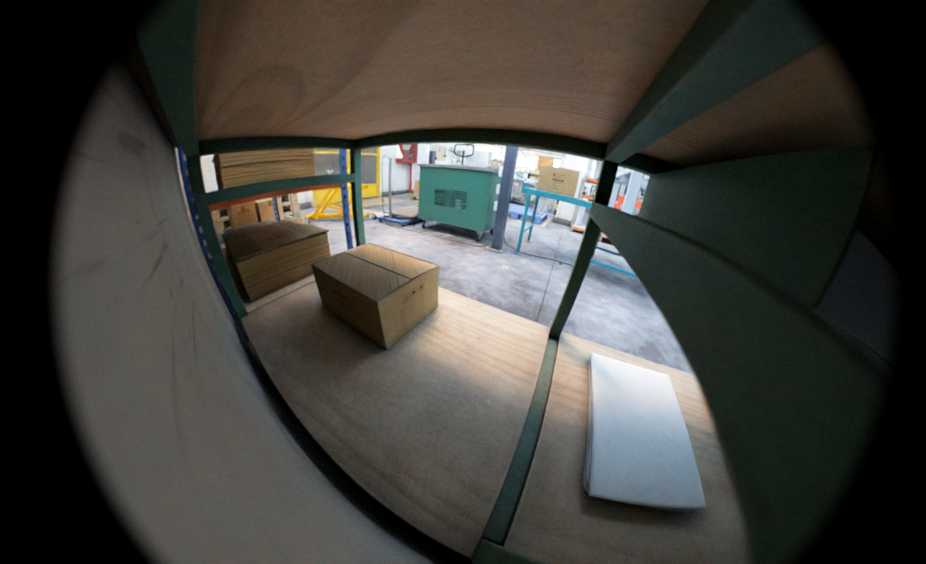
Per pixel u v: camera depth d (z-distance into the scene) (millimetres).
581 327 1017
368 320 492
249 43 61
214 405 83
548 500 245
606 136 331
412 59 162
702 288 55
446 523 207
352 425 324
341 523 116
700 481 196
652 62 91
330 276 507
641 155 355
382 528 192
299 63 123
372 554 94
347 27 91
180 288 116
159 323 54
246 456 79
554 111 283
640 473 249
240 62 77
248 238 744
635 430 334
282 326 499
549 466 302
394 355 507
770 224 77
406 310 551
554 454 323
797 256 52
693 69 53
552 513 224
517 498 257
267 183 454
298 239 791
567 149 428
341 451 273
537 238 2555
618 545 156
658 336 989
